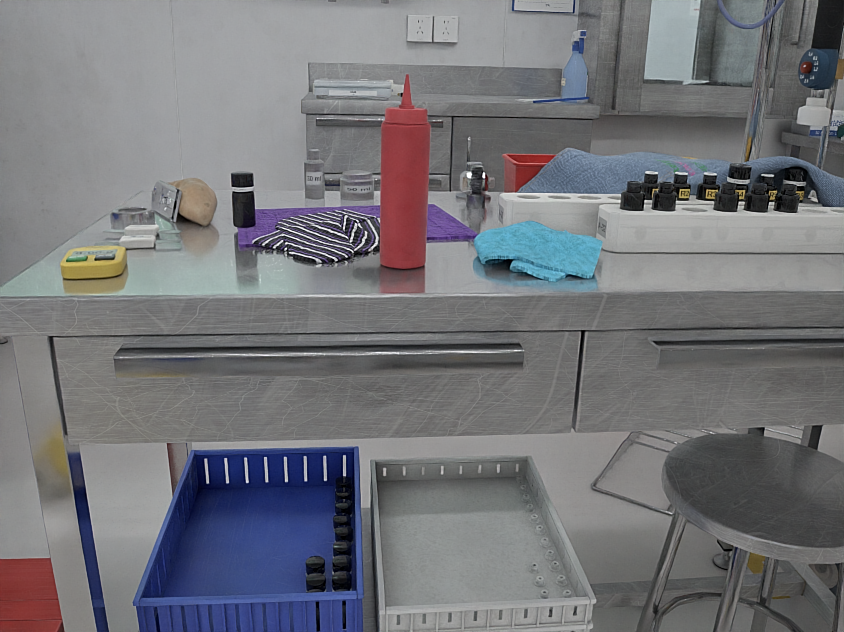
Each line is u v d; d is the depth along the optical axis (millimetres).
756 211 943
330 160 2253
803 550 889
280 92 2610
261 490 1346
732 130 2810
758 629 1242
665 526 1737
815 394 837
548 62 2664
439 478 1383
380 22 2566
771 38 1240
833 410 847
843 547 890
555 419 815
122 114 2583
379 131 2238
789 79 2475
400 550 1179
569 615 1031
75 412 759
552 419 814
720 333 800
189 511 1265
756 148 1300
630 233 919
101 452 1995
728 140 2821
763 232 936
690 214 920
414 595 1080
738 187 1009
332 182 2241
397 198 803
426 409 796
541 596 1078
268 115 2632
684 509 982
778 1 1221
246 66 2571
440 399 793
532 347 784
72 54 2502
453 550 1182
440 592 1087
